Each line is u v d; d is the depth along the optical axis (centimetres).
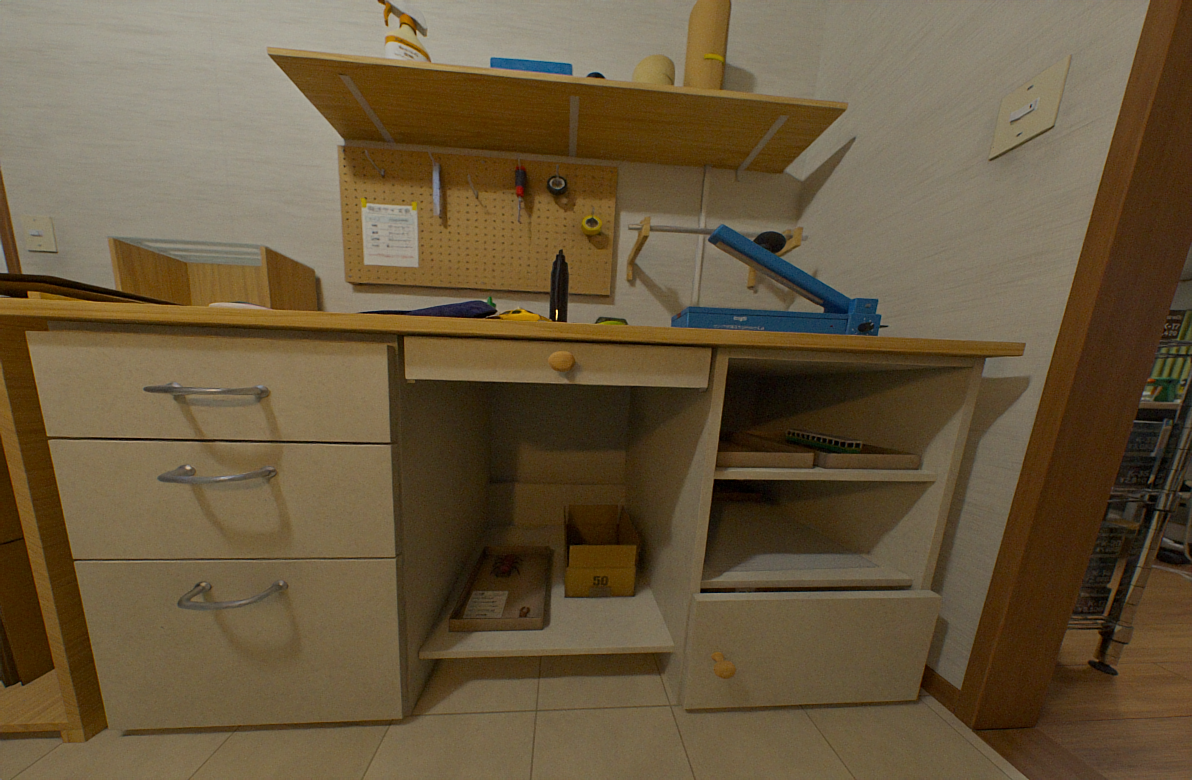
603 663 61.1
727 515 78.6
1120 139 39.3
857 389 65.7
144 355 38.1
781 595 50.0
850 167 78.4
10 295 45.1
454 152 87.7
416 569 50.2
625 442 103.8
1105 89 41.1
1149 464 58.4
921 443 53.6
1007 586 47.4
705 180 91.9
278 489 41.6
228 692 45.7
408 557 47.3
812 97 91.2
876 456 51.8
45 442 40.8
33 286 41.6
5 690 49.0
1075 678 61.0
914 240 63.1
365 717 47.7
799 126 77.0
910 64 65.3
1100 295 40.7
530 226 89.4
